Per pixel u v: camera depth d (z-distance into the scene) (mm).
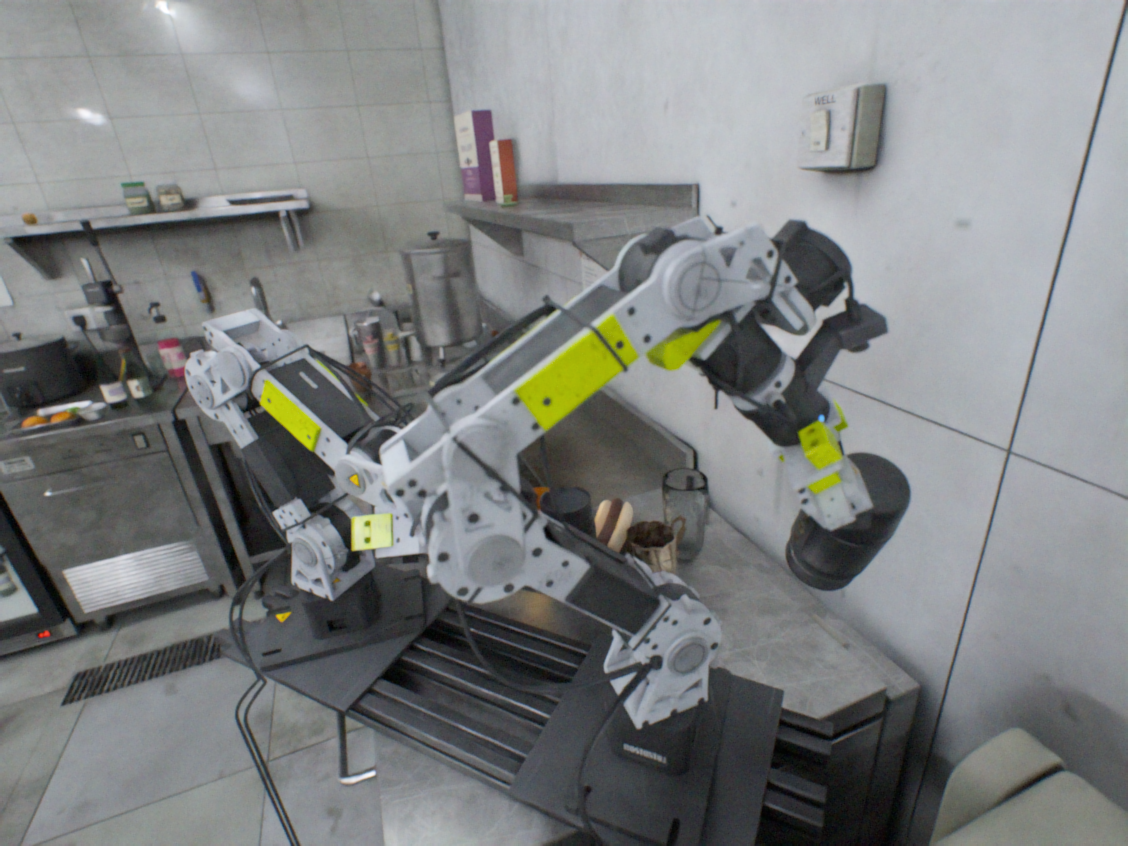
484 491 387
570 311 404
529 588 523
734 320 424
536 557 431
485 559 403
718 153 926
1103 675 556
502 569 412
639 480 1285
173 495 2084
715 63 887
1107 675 553
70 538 2012
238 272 2486
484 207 1504
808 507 444
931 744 778
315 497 719
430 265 1774
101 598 2136
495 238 1989
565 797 549
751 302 429
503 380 399
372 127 2474
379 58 2396
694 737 587
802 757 608
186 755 1700
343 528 720
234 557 2602
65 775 1670
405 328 2203
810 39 715
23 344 2052
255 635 796
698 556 950
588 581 451
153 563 2159
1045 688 612
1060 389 538
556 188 1571
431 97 2514
